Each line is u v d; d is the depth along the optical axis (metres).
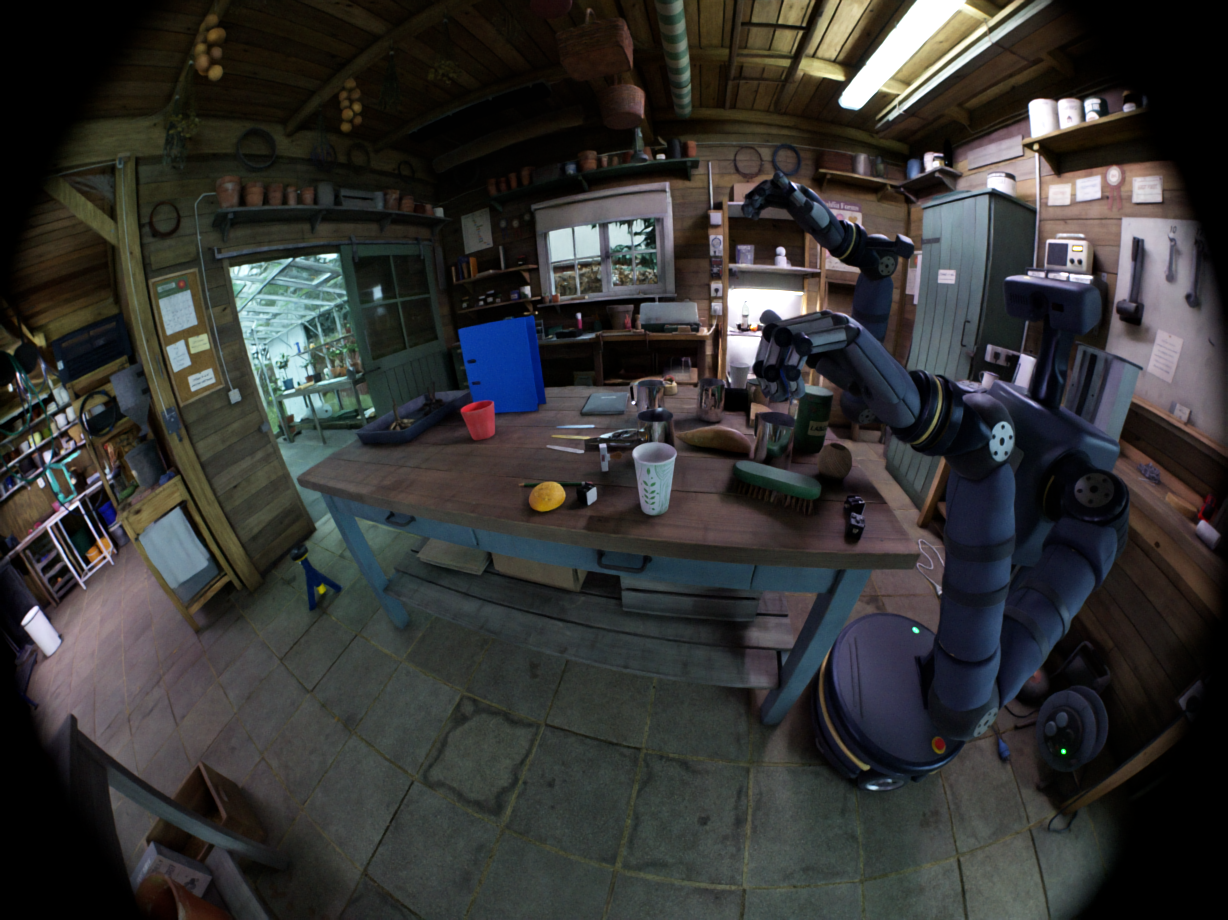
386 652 1.131
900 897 0.264
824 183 1.830
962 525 0.187
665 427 0.679
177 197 0.552
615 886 0.492
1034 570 0.198
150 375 0.665
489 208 2.685
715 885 0.465
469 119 1.629
